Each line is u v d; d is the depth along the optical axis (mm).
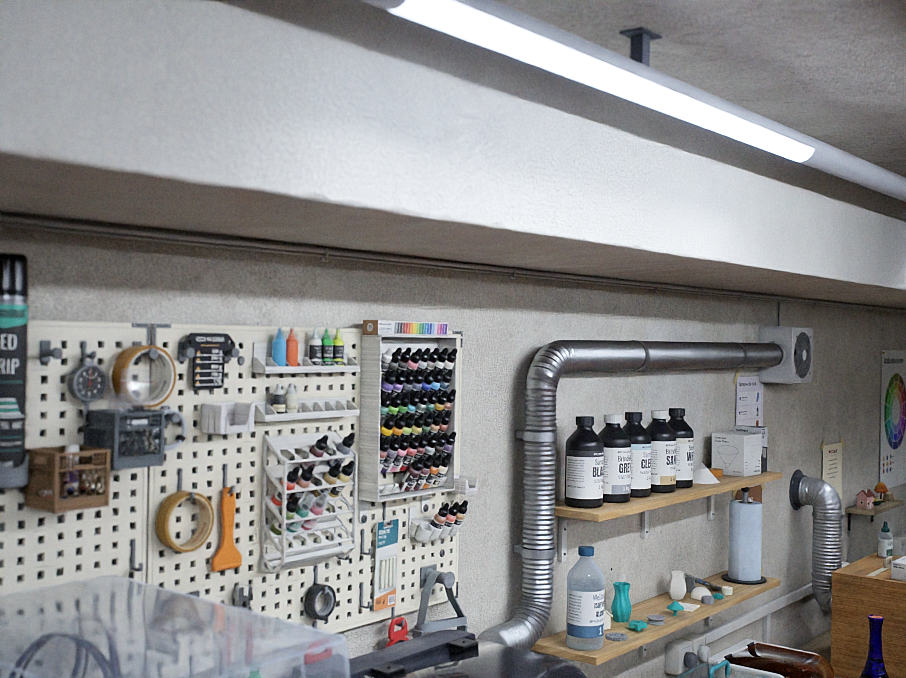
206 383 1709
